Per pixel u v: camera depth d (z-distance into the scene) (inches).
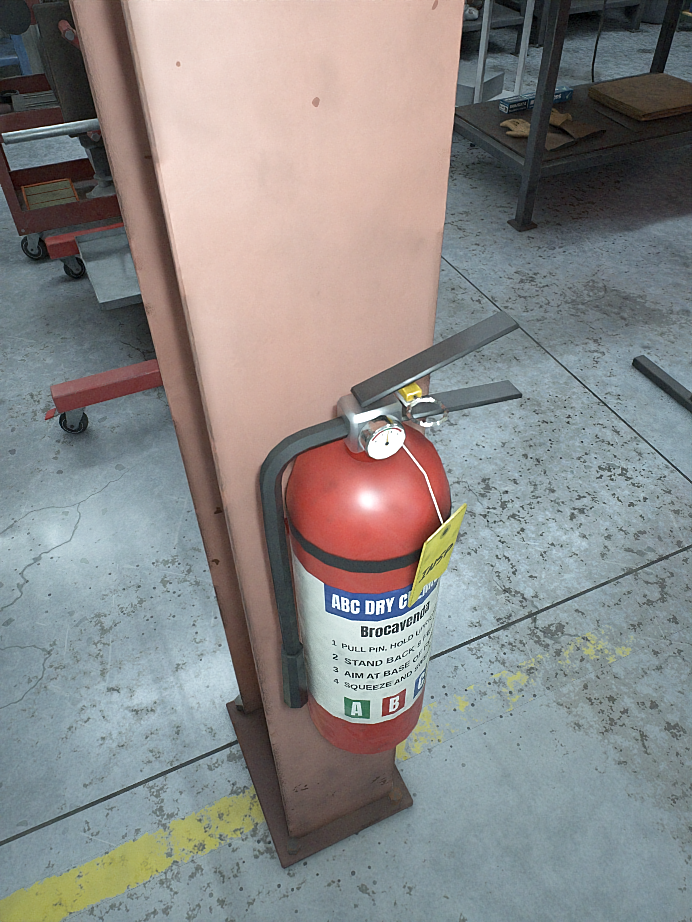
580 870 48.29
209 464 36.72
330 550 20.26
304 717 37.39
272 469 19.12
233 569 43.23
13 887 47.98
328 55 16.04
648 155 134.56
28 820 51.01
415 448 20.69
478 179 127.82
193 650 60.63
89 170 116.94
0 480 75.36
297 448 18.94
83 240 98.88
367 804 50.69
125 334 94.40
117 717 56.45
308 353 21.44
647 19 200.33
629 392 84.50
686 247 109.23
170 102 15.30
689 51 181.48
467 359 89.54
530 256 107.85
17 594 64.96
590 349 90.73
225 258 18.24
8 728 55.91
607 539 68.68
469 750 54.23
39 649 60.88
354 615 22.19
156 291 29.17
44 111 94.69
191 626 62.32
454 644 60.73
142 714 56.60
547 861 48.71
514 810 51.09
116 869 48.66
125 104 24.20
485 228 114.45
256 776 52.42
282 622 24.32
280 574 22.30
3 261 108.73
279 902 47.15
